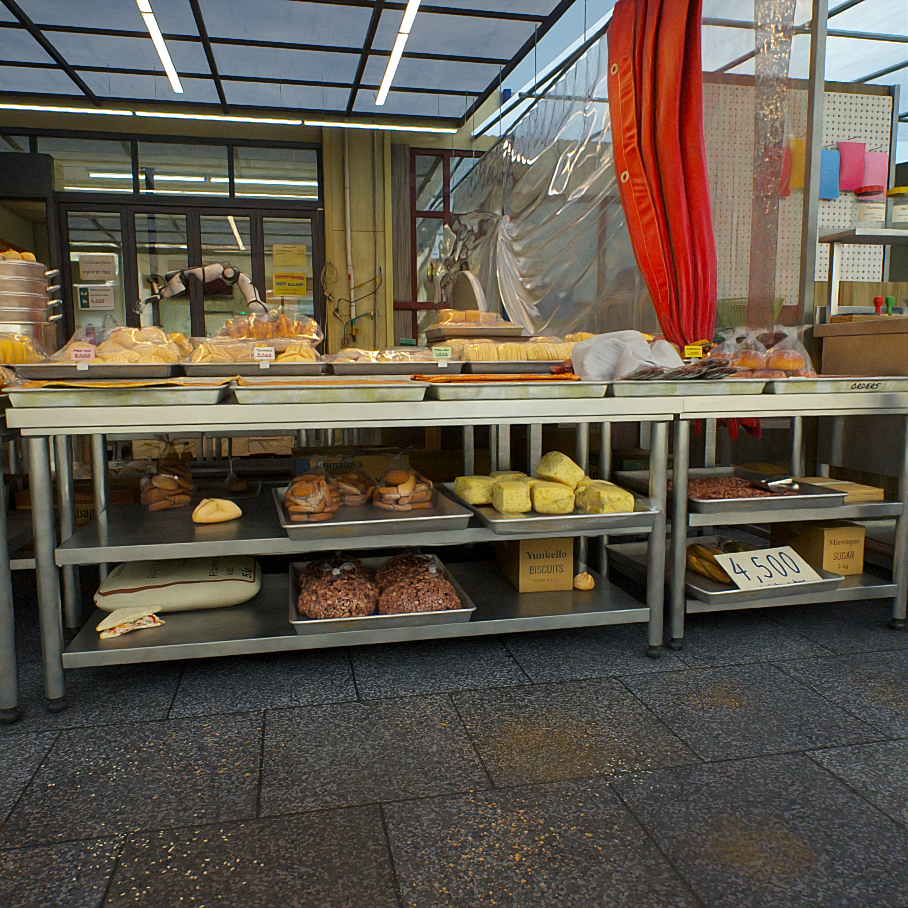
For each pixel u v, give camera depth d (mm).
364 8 4680
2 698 1569
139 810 1267
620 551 2376
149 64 5728
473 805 1275
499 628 1809
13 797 1308
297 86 6253
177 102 6675
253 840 1185
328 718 1592
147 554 1625
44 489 1569
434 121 7177
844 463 2387
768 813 1247
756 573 2024
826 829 1203
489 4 4613
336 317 6989
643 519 1751
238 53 5482
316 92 6415
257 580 1939
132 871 1115
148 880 1095
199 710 1633
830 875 1095
